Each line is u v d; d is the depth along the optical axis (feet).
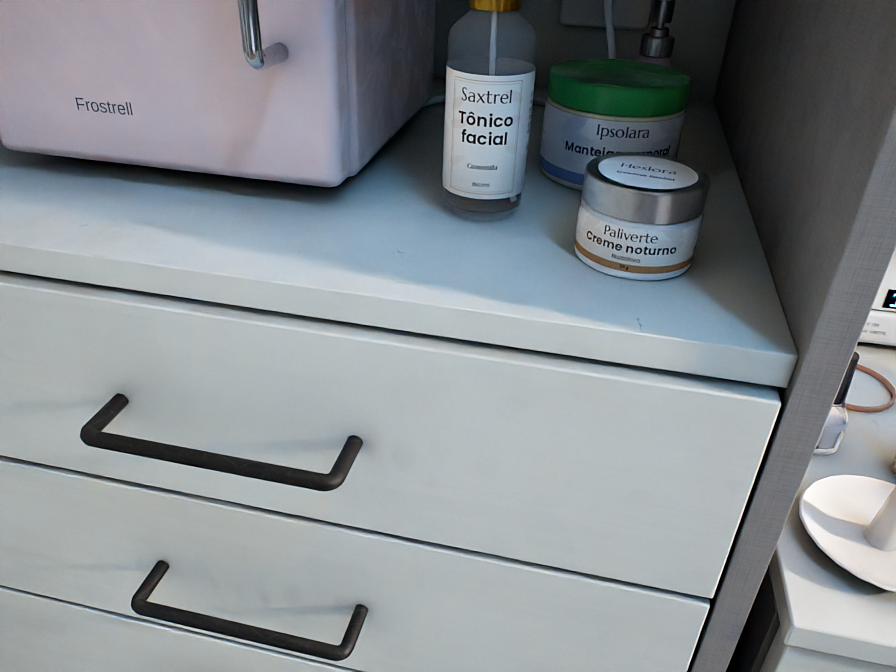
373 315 1.170
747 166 1.604
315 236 1.330
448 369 1.167
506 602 1.425
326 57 1.283
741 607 1.290
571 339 1.110
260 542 1.503
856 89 0.971
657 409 1.116
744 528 1.197
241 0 1.141
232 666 1.776
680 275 1.243
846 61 1.030
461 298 1.151
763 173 1.439
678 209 1.154
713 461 1.142
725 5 2.128
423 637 1.543
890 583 1.309
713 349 1.064
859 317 0.969
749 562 1.232
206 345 1.258
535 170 1.670
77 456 1.494
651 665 1.424
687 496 1.189
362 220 1.399
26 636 1.932
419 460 1.283
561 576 1.354
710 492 1.175
